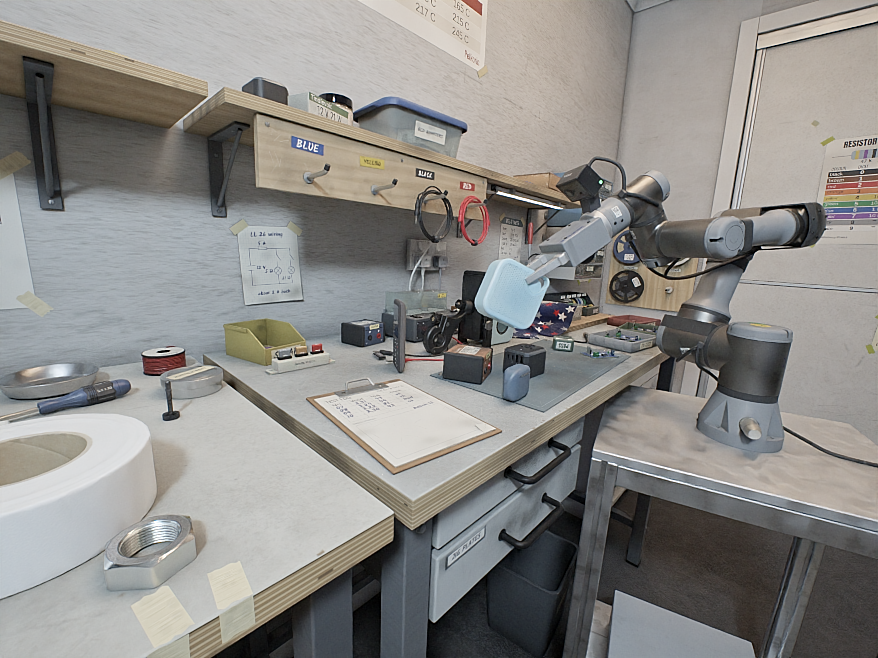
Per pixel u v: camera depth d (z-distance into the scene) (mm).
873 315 1487
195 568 242
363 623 1110
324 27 805
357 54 871
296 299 855
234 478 339
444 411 496
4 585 210
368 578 1081
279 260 818
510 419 491
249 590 228
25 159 527
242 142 714
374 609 1157
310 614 302
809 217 616
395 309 663
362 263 978
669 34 1833
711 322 719
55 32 527
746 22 1618
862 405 1535
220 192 689
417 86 1011
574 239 615
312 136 614
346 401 514
